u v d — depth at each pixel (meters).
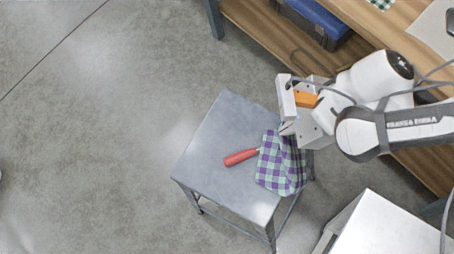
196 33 1.922
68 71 1.855
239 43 1.916
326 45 1.668
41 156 1.751
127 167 1.755
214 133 1.117
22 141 1.764
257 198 1.080
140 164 1.761
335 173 1.784
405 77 0.671
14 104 1.806
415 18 0.955
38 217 1.684
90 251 1.662
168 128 1.804
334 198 1.758
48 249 1.654
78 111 1.808
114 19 1.931
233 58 1.896
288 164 1.016
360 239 0.861
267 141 1.104
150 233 1.693
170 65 1.877
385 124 0.615
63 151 1.760
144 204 1.720
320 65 1.679
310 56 1.686
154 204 1.722
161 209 1.719
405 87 0.681
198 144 1.108
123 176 1.745
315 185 1.768
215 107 1.135
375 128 0.627
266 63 1.895
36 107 1.806
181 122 1.813
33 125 1.784
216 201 1.075
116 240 1.679
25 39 1.893
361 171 1.791
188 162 1.096
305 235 1.717
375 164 1.800
